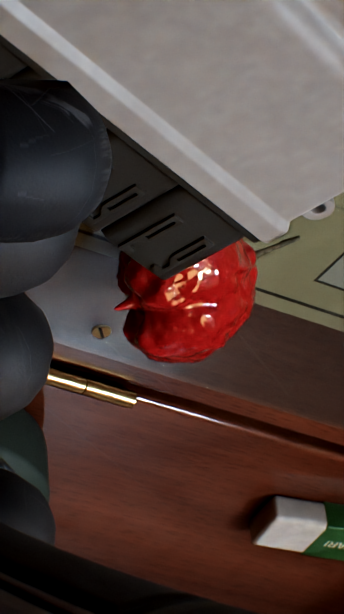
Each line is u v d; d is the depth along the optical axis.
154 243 0.495
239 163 0.472
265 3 0.427
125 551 0.722
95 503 0.689
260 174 0.477
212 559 0.735
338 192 0.486
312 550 0.713
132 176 0.472
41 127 0.176
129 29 0.429
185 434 0.657
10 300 0.228
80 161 0.178
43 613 0.092
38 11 0.421
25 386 0.228
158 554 0.726
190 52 0.437
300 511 0.697
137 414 0.643
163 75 0.443
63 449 0.656
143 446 0.660
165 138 0.458
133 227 0.489
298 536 0.703
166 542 0.719
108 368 0.618
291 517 0.693
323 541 0.708
